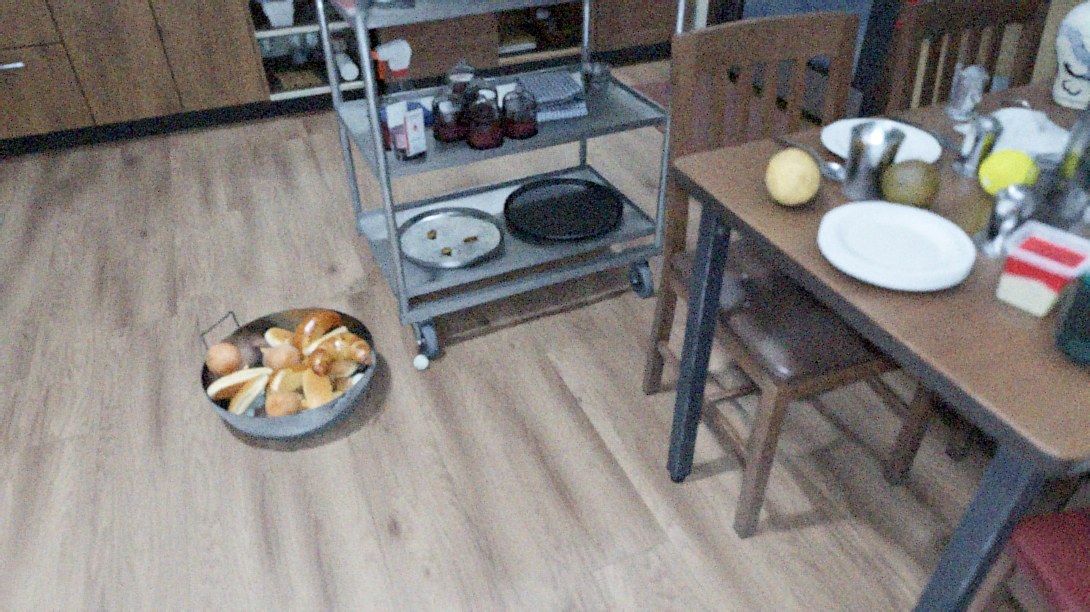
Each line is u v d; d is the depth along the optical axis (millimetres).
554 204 2210
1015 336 818
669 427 1733
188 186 2739
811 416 1758
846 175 1066
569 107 1909
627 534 1495
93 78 2852
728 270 1439
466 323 2059
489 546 1475
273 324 1901
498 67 3556
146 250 2381
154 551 1472
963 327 832
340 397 1644
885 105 2794
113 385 1866
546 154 2938
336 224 2506
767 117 1483
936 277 859
